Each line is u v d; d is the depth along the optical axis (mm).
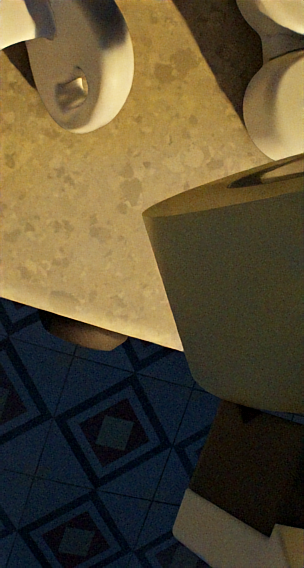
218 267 54
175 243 59
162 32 139
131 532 980
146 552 992
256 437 52
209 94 144
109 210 139
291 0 131
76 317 141
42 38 116
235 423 56
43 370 911
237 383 58
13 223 133
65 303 139
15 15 106
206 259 55
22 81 131
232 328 56
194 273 58
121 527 973
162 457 982
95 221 139
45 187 135
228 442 56
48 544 939
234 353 57
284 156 140
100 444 949
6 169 132
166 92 141
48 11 108
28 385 907
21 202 133
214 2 142
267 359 53
